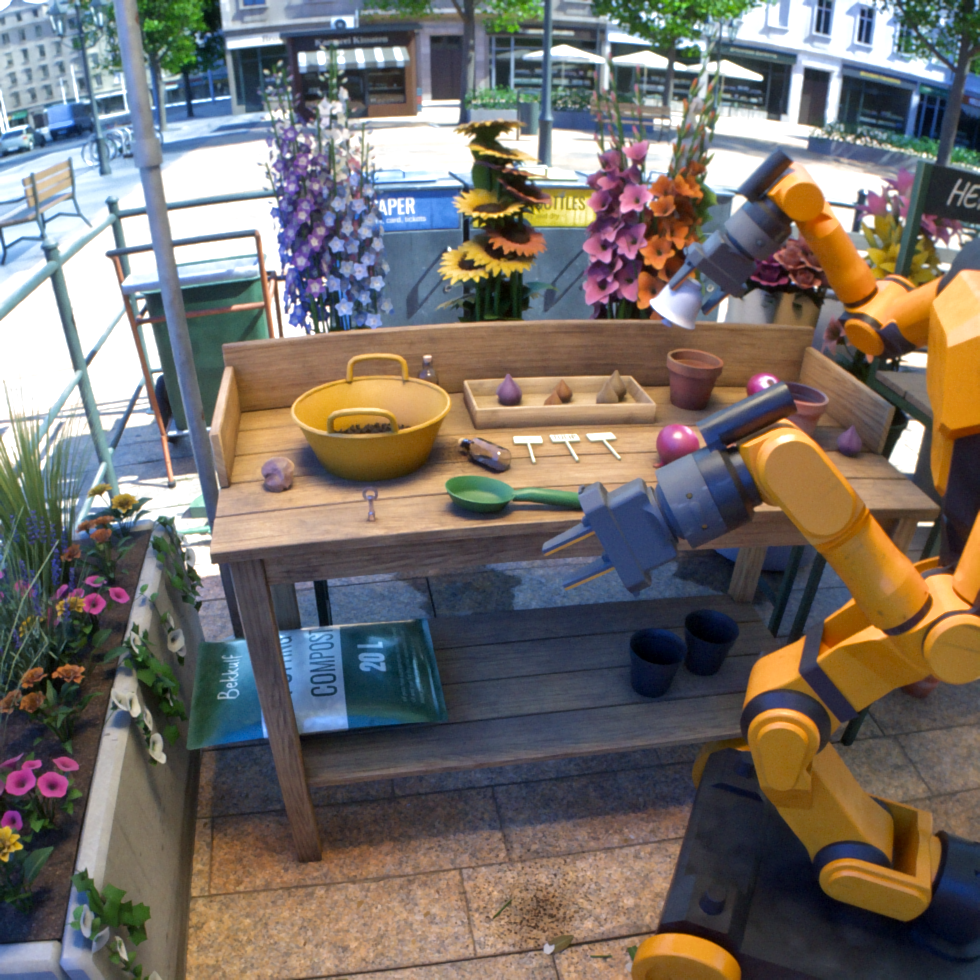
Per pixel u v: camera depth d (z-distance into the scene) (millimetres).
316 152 1233
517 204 1336
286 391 1444
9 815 1076
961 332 667
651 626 1835
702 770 1705
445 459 1281
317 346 1387
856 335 1102
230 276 2276
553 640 1805
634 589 795
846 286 1061
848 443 1287
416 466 1247
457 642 1808
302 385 1440
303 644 1651
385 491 1211
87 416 2528
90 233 2468
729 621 1682
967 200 1224
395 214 2562
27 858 1047
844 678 1069
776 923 1359
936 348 763
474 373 1465
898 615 716
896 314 1021
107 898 1088
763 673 1188
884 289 1056
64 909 1072
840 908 1371
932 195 1221
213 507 1729
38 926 1051
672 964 1355
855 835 1254
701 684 1690
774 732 1131
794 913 1371
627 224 1399
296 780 1502
